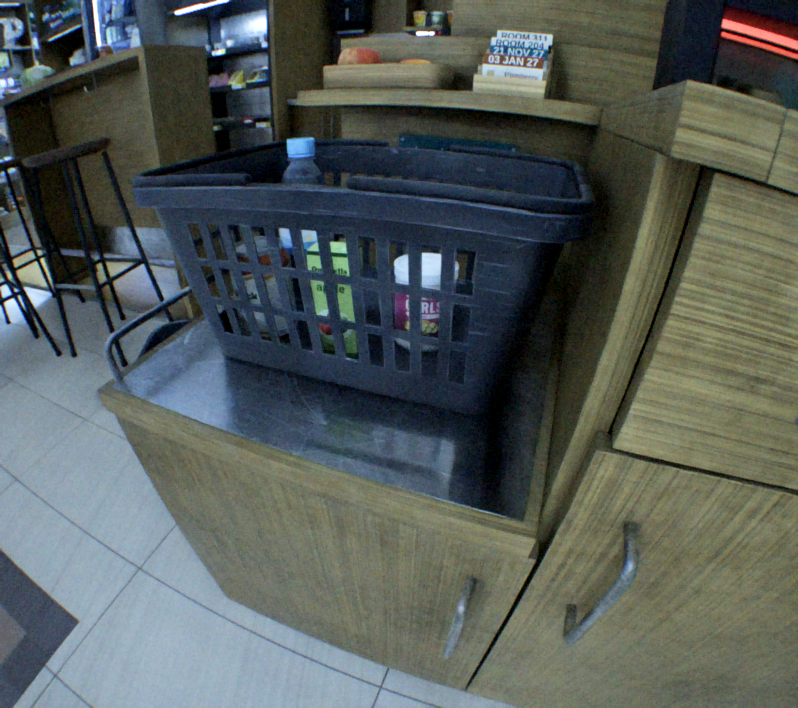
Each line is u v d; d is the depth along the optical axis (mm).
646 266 178
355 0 2200
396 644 526
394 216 253
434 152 468
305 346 459
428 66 518
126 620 711
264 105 2839
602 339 219
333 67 550
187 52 1215
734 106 111
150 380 403
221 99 2841
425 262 435
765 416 176
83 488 973
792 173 115
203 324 501
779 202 125
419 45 592
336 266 380
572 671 419
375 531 349
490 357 328
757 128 112
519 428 373
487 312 299
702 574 256
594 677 416
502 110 503
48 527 855
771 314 150
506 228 237
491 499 308
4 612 650
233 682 652
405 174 491
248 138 3046
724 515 220
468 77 604
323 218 284
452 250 273
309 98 567
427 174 484
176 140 1338
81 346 1553
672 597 282
